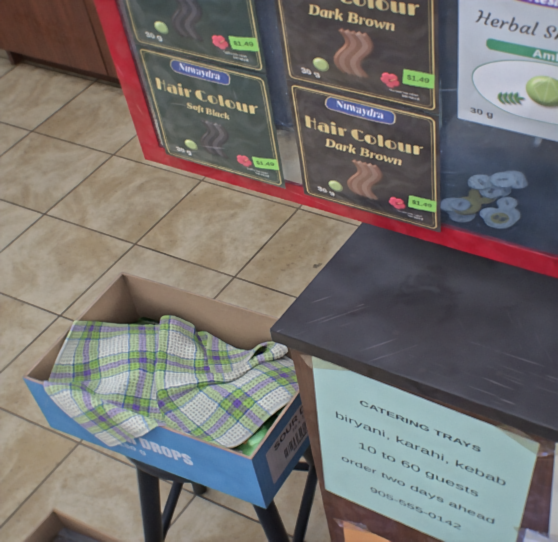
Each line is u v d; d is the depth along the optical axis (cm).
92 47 315.8
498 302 88.2
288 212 279.9
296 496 215.6
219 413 152.2
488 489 92.6
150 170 299.3
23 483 225.0
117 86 332.3
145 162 302.3
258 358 158.4
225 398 152.3
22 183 301.1
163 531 186.0
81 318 159.3
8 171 305.9
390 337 86.6
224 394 152.7
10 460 229.8
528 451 84.4
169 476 154.5
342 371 89.7
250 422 150.1
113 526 214.9
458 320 87.2
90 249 277.4
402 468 98.0
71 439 232.3
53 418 158.9
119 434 147.8
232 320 160.8
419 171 78.9
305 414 99.7
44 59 333.2
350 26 71.3
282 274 263.1
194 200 287.6
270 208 281.9
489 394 81.3
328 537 207.9
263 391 151.9
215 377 156.4
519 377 82.2
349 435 98.3
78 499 220.6
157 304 167.9
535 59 65.7
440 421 87.8
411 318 87.9
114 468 225.4
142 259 272.5
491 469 89.6
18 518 218.7
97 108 324.6
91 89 332.6
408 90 73.2
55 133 317.3
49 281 270.1
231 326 162.4
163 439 145.4
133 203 289.4
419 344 85.7
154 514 172.9
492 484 91.6
